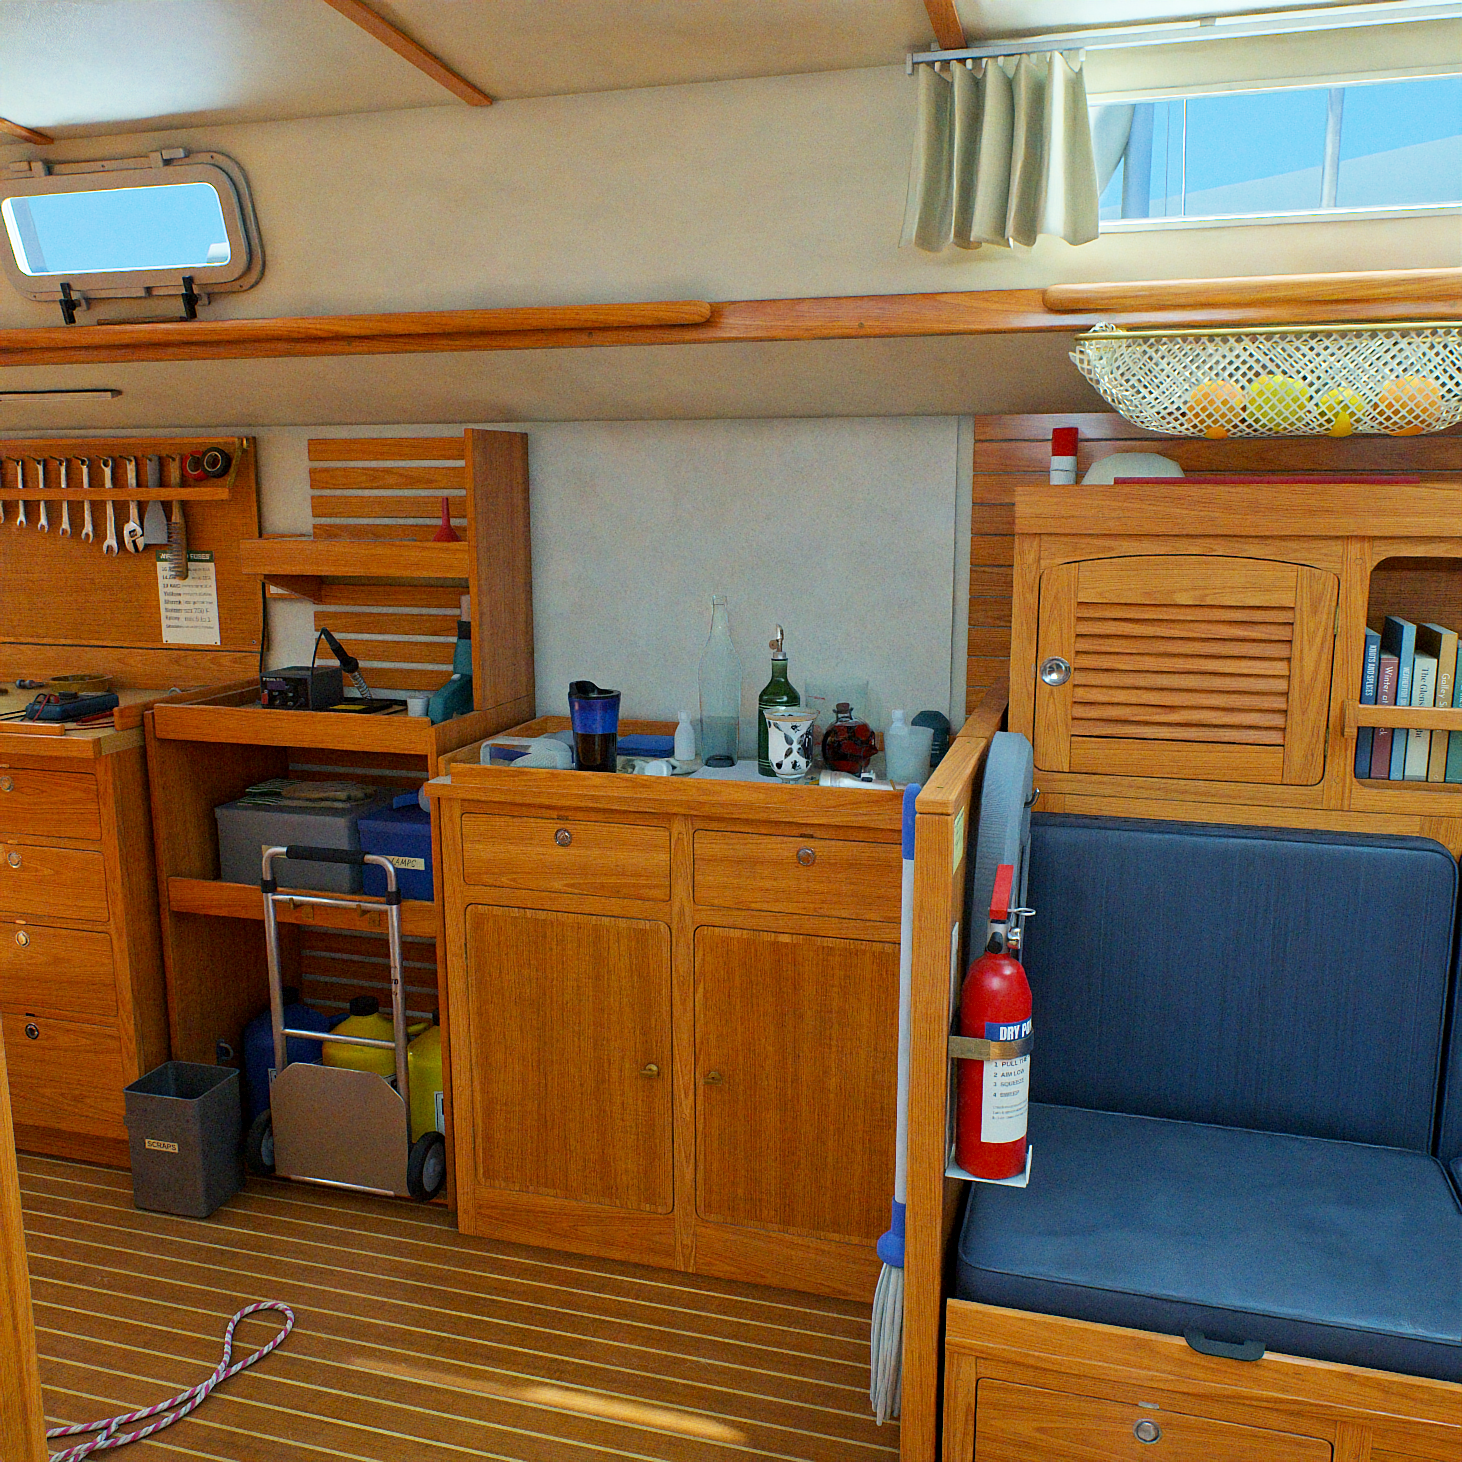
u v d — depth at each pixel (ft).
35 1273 7.657
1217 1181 5.904
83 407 8.926
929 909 5.069
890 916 6.930
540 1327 7.157
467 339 6.926
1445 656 6.226
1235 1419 5.071
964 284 6.197
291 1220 8.203
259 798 8.934
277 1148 8.413
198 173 6.902
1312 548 6.237
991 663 8.114
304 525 9.290
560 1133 7.733
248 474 9.292
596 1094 7.618
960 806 5.254
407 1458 6.196
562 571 8.803
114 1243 7.958
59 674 10.052
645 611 8.688
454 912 7.672
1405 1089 6.306
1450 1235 5.520
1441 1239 5.487
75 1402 6.579
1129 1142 6.271
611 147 6.366
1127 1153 6.154
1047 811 6.805
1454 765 6.304
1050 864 6.586
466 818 7.540
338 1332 7.118
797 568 8.351
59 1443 6.298
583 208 6.528
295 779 9.301
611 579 8.715
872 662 8.321
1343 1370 4.922
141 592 9.719
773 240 6.347
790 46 5.689
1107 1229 5.523
